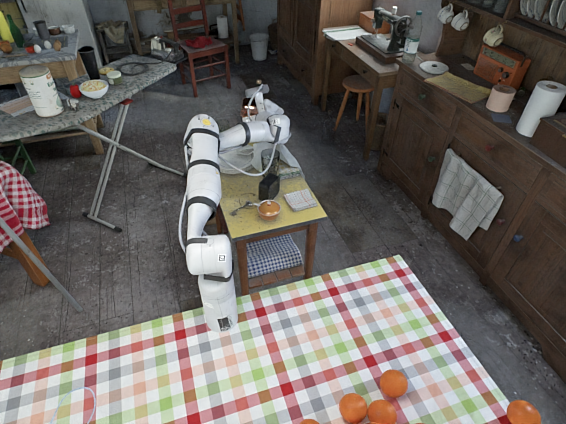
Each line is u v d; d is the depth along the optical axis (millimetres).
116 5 4395
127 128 3552
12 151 3266
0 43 2715
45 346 1971
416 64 2436
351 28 3319
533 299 1914
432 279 2294
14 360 1051
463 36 2495
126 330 1118
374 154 3259
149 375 1022
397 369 1037
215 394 986
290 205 1698
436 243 2509
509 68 2095
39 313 2113
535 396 1801
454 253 2446
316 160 3190
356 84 3216
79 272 2321
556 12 1761
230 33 4755
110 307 2142
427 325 1134
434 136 2361
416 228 2609
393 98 2671
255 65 4640
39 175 3022
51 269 2337
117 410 957
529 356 1943
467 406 968
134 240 2516
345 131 3532
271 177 1698
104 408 961
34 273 2159
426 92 2330
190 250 914
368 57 2861
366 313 1163
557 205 1682
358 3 3367
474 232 2202
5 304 2154
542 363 1917
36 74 1826
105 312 2118
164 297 2192
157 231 2578
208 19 4796
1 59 2614
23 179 1886
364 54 2904
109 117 3698
